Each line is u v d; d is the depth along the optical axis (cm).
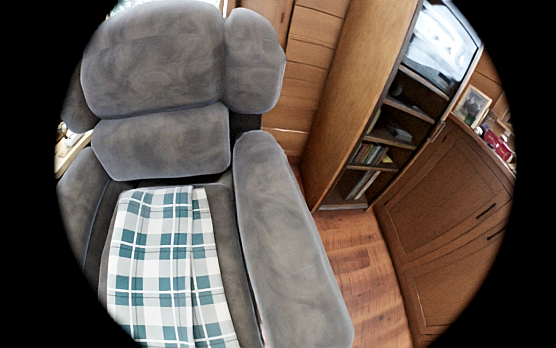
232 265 35.3
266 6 50.9
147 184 58.0
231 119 69.2
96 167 30.8
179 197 39.0
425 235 63.2
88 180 26.8
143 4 19.2
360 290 70.1
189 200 40.1
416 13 24.0
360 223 104.7
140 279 22.3
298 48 72.2
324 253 31.7
